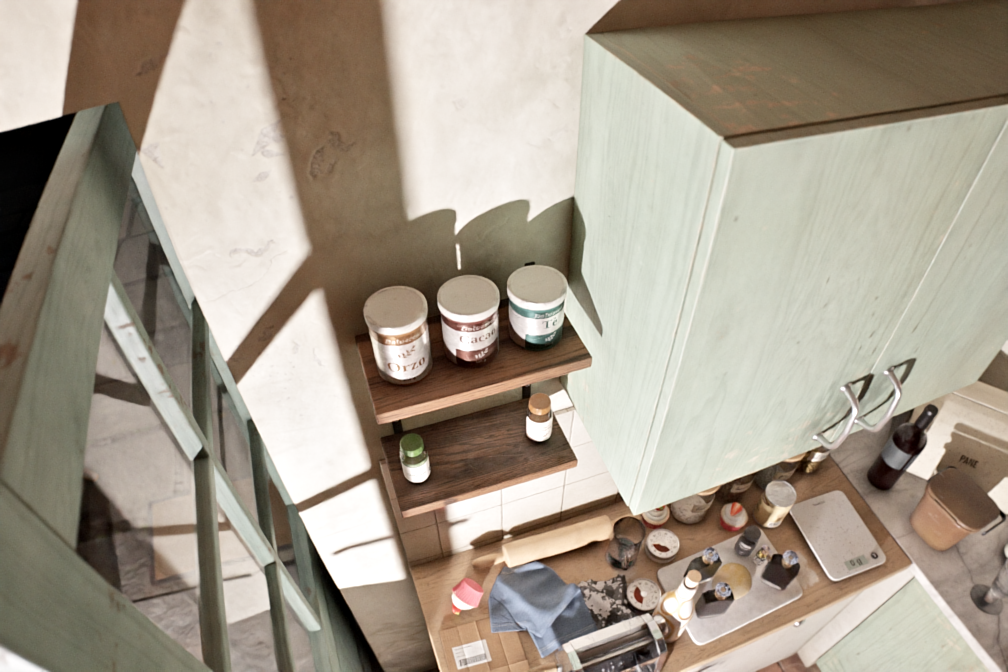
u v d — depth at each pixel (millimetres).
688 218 629
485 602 1420
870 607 1654
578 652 1203
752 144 536
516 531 1531
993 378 1695
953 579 1372
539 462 1084
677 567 1446
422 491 1051
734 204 577
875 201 641
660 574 1436
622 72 674
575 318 1020
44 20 541
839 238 664
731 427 881
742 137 545
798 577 1414
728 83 625
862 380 930
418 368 860
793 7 786
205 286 809
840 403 958
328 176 762
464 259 917
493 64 728
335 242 829
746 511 1551
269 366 939
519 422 1146
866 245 690
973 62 681
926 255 749
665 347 747
